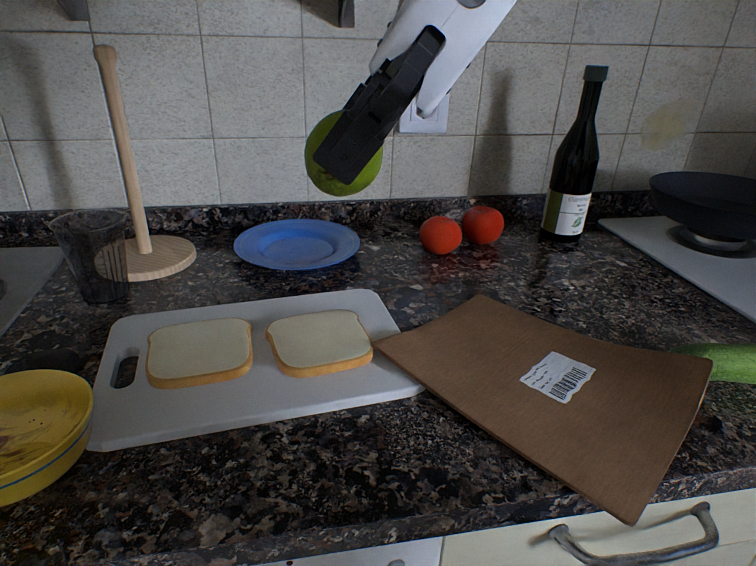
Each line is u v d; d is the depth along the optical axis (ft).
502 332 1.943
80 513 1.213
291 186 2.852
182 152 2.659
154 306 2.072
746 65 3.002
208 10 2.377
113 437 1.380
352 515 1.228
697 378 1.580
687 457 1.423
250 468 1.347
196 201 2.796
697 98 3.046
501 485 1.320
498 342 1.879
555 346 1.863
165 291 2.185
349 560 1.412
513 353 1.817
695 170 3.287
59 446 1.161
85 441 1.271
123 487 1.283
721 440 1.485
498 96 2.821
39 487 1.171
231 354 1.664
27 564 1.099
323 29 2.503
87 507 1.229
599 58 2.822
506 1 0.892
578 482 1.310
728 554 1.887
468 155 2.955
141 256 2.386
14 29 2.277
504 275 2.410
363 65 2.616
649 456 1.400
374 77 0.992
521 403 1.573
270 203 2.846
